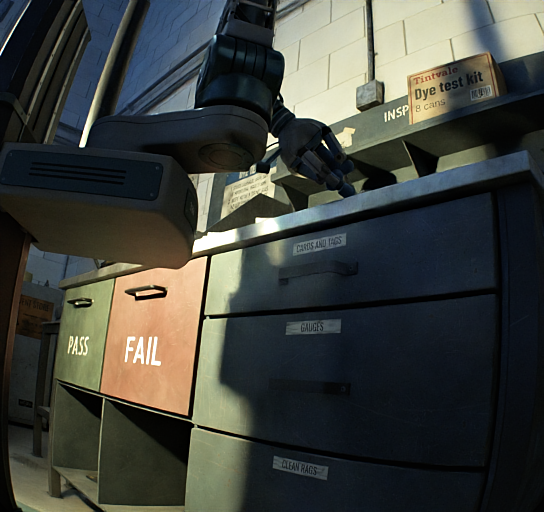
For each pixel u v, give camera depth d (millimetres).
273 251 895
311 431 713
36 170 570
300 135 858
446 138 1331
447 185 631
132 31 937
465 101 1238
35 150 579
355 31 1947
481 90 1207
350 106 1849
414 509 541
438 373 586
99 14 4465
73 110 4187
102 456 1263
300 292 815
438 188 641
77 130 4140
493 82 1183
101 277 1459
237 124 609
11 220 656
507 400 512
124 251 769
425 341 615
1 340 647
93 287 1525
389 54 1758
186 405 970
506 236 580
